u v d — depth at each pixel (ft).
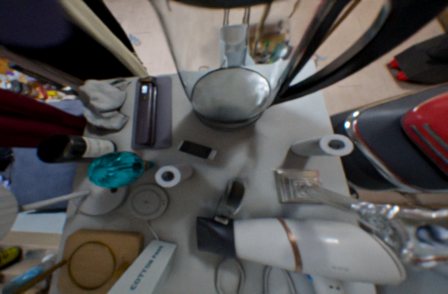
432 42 2.739
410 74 2.886
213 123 0.738
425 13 0.241
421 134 0.755
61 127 0.876
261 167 0.789
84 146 0.709
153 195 0.799
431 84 3.059
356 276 0.434
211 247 0.593
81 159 0.721
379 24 0.279
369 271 0.429
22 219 2.256
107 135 0.976
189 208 0.783
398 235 0.277
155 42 4.463
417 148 0.858
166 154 0.883
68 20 0.761
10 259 1.425
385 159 0.932
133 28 4.764
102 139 0.883
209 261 0.707
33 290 1.232
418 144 0.807
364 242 0.480
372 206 0.359
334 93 3.288
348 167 1.127
